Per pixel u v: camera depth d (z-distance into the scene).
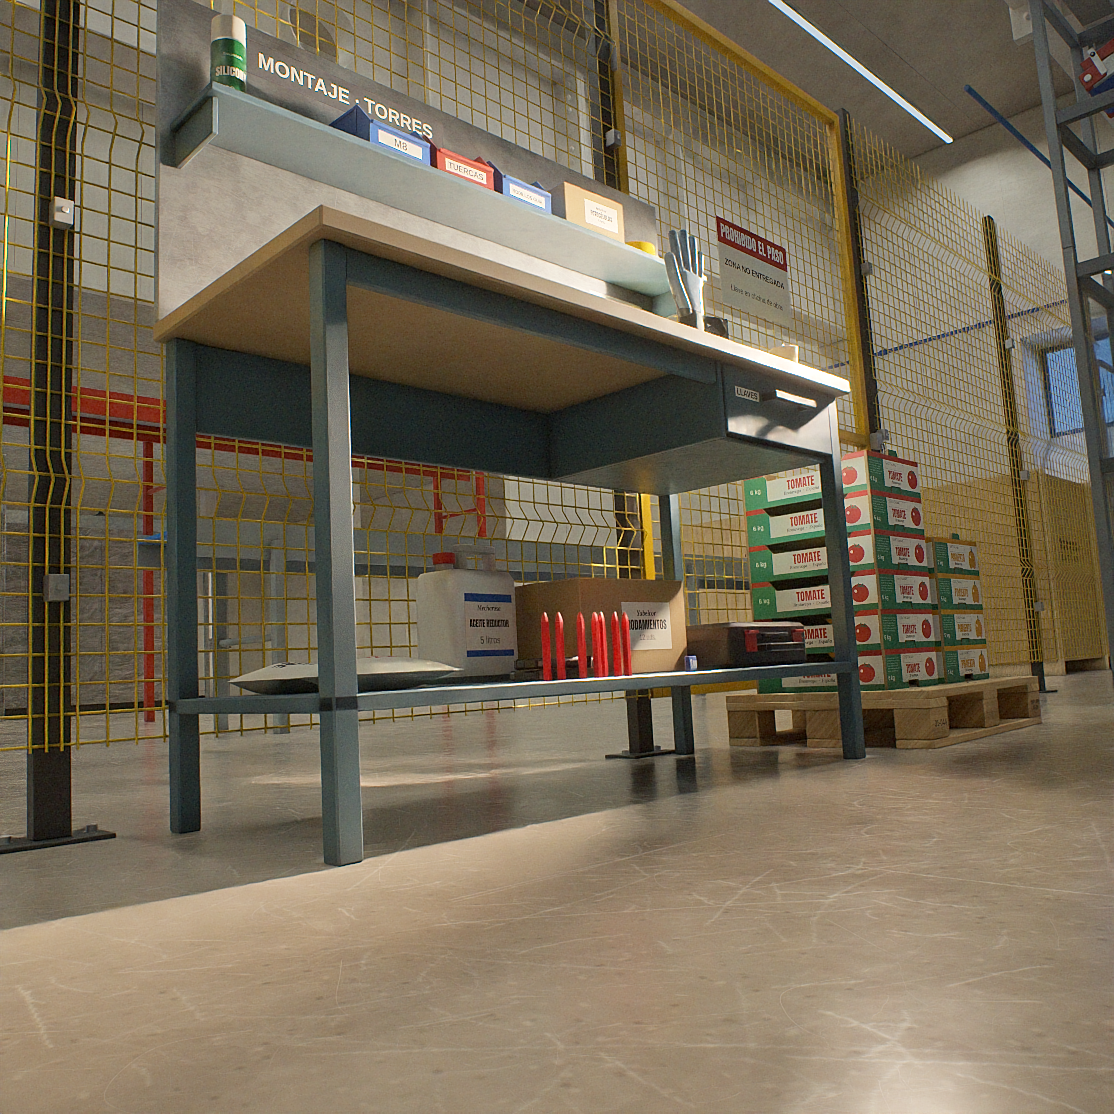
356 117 1.927
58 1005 0.749
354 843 1.288
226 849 1.447
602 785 2.007
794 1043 0.607
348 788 1.292
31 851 1.504
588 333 1.747
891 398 12.379
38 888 1.212
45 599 1.597
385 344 1.822
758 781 1.931
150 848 1.486
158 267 1.738
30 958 0.888
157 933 0.963
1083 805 1.419
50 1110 0.557
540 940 0.875
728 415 2.014
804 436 2.220
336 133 1.832
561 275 2.492
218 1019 0.704
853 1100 0.523
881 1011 0.652
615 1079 0.569
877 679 2.507
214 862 1.344
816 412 2.271
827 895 0.981
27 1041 0.672
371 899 1.073
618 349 1.801
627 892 1.044
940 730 2.384
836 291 13.003
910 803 1.541
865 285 3.867
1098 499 5.138
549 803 1.778
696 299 2.026
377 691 1.400
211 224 1.820
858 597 2.555
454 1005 0.713
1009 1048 0.577
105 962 0.866
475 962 0.818
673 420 2.091
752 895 1.000
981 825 1.313
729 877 1.089
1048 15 5.656
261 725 5.804
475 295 1.564
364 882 1.165
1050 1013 0.628
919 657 2.632
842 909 0.923
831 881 1.041
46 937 0.964
